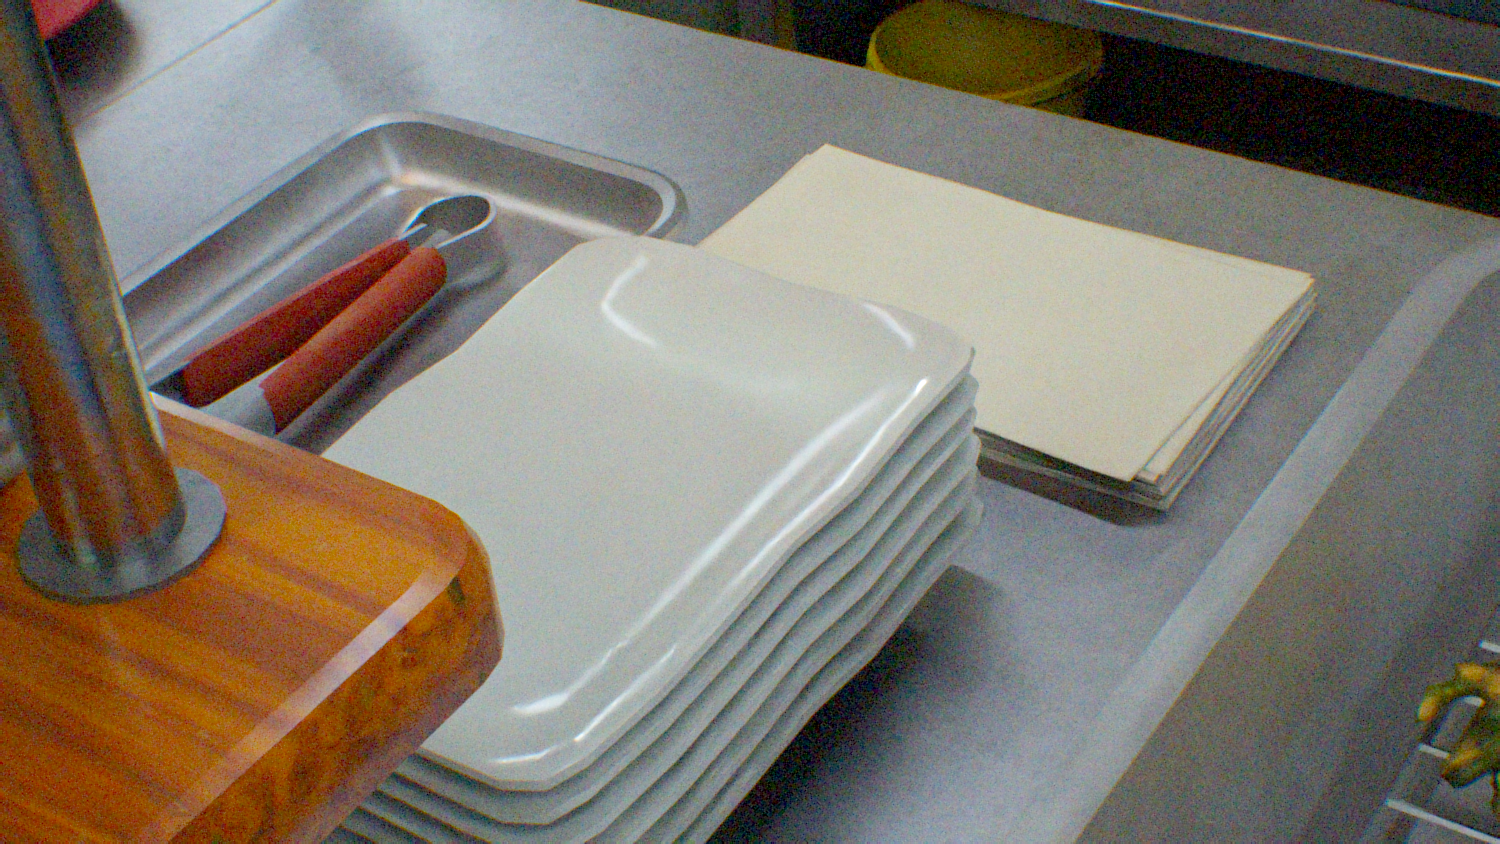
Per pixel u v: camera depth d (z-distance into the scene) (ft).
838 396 1.828
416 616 1.055
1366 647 1.664
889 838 1.709
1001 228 2.278
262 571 1.084
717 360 1.885
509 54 2.740
